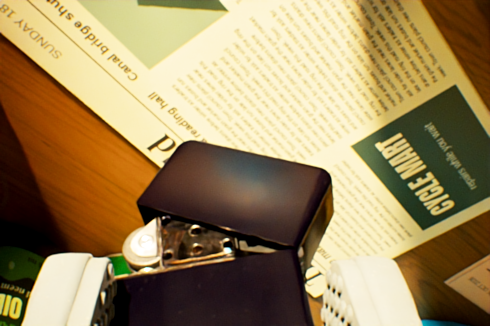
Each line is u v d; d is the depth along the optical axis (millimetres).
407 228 486
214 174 140
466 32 378
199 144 148
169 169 143
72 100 388
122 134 404
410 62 386
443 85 399
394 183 453
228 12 354
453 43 383
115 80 377
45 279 106
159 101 390
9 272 420
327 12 359
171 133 407
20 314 404
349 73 387
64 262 110
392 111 410
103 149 415
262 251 128
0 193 433
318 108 403
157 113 396
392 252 503
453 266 526
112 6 346
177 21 355
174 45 365
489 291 550
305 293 116
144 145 412
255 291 117
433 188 459
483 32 379
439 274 531
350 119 411
